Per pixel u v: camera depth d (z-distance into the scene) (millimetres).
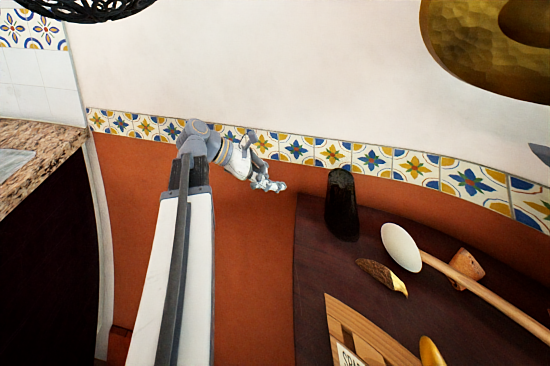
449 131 709
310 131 814
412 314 657
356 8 694
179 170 558
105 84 984
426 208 777
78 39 965
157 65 903
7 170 894
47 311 1035
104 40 935
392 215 795
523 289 726
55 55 997
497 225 740
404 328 643
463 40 529
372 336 594
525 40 498
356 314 608
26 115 1122
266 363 1062
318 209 814
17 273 923
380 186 798
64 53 982
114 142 1045
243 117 864
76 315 1140
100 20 490
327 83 763
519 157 686
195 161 578
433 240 755
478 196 729
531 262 742
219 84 858
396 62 701
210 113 894
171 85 908
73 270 1087
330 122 790
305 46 753
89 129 1064
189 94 898
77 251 1088
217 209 990
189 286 379
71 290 1097
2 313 921
